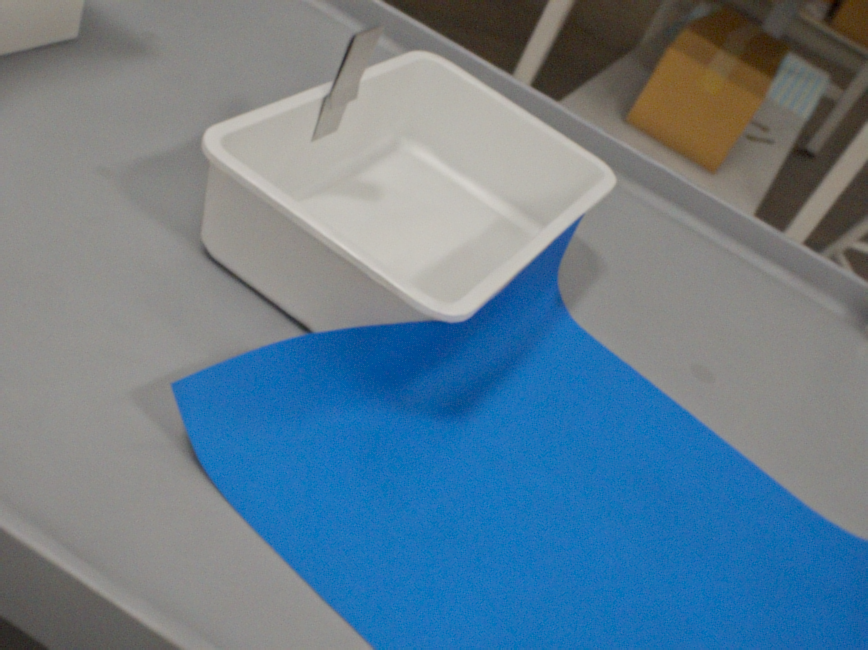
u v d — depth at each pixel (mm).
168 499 314
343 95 445
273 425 344
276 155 430
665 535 389
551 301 471
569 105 2284
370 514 340
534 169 512
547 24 2149
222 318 386
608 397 444
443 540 344
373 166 508
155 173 439
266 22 593
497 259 487
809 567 409
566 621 338
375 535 334
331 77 573
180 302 383
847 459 483
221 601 294
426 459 370
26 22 460
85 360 343
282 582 307
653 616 354
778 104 2897
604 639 339
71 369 338
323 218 456
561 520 373
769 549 408
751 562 398
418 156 533
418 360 377
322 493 339
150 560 295
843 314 599
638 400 451
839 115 3347
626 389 454
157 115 474
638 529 385
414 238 473
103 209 407
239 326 386
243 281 407
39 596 269
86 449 316
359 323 379
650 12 4011
